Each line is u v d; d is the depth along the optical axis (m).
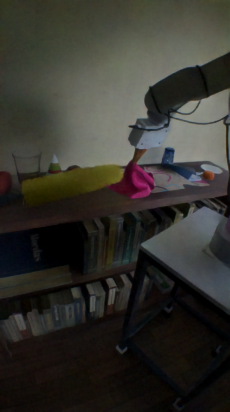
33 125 0.771
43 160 0.854
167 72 0.882
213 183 0.947
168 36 0.800
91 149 0.920
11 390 0.778
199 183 0.925
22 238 0.866
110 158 0.981
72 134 0.853
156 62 0.840
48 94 0.739
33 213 0.613
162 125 0.650
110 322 1.123
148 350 1.038
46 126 0.794
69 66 0.719
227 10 0.826
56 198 0.662
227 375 0.924
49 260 0.785
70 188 0.683
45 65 0.684
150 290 1.161
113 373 0.921
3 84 0.658
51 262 0.778
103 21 0.680
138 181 0.793
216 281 0.534
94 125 0.873
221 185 0.939
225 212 1.137
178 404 0.732
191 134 1.109
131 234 0.865
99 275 0.878
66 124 0.822
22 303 0.902
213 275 0.552
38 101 0.736
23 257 0.779
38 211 0.625
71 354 0.978
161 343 1.076
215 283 0.528
